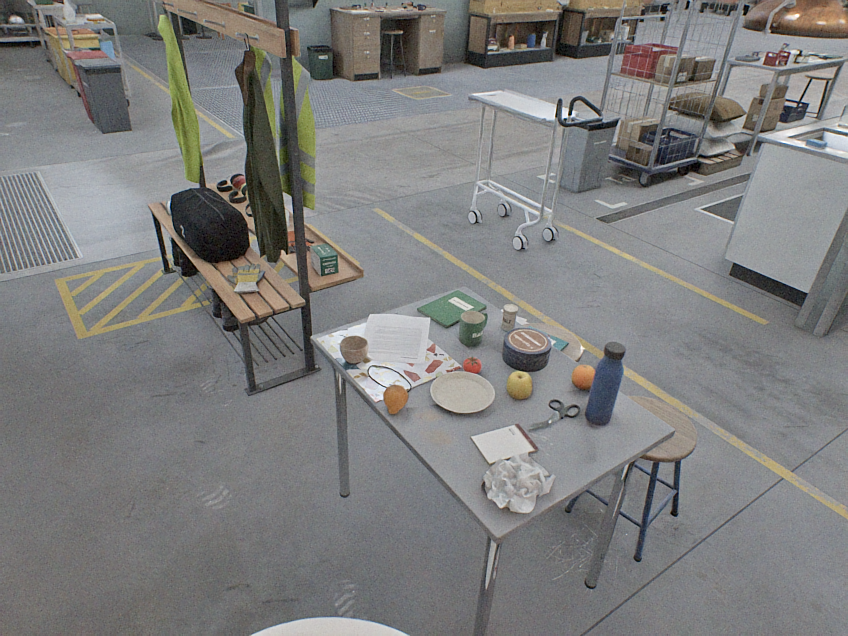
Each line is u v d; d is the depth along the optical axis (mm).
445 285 3837
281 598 2014
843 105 8598
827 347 3413
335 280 2815
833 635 1993
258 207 2640
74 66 6237
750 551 2248
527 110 4017
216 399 2834
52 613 1948
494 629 1953
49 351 3096
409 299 3674
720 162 5857
